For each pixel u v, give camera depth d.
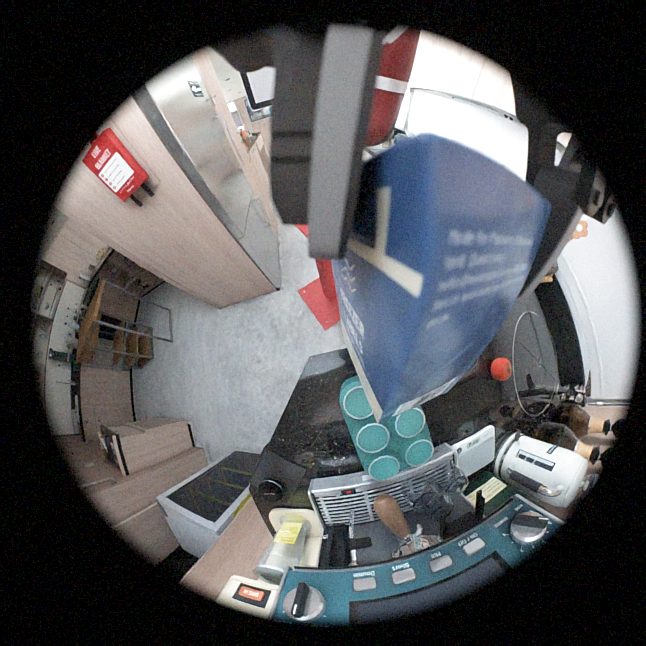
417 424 0.206
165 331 1.395
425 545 0.068
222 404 1.150
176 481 0.539
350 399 0.225
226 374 1.228
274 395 1.164
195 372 1.240
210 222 0.569
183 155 0.235
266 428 1.089
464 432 0.278
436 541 0.069
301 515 0.223
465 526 0.085
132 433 0.478
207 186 0.401
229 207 0.585
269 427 1.091
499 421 0.269
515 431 0.246
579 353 0.205
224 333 1.338
